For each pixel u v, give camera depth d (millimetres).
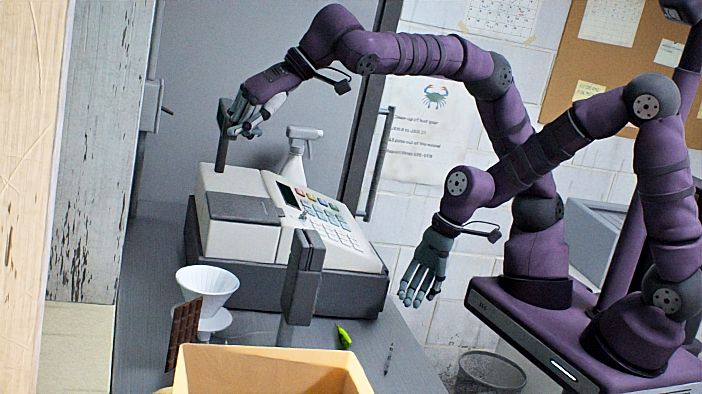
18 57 586
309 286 1359
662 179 1391
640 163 1408
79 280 1473
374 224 2977
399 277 3082
